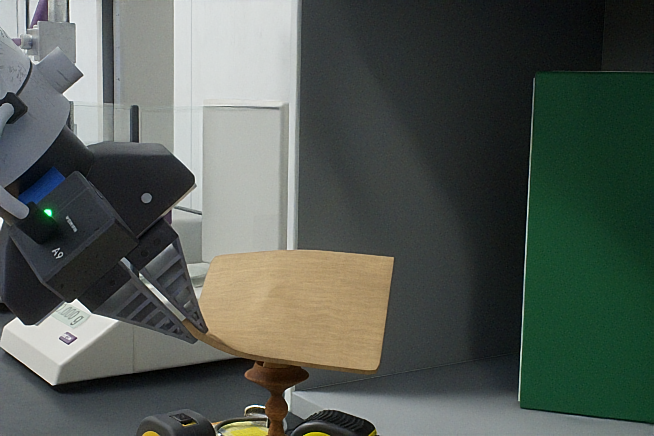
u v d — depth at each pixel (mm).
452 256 1055
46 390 1050
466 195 1056
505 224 1092
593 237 886
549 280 902
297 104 928
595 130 875
